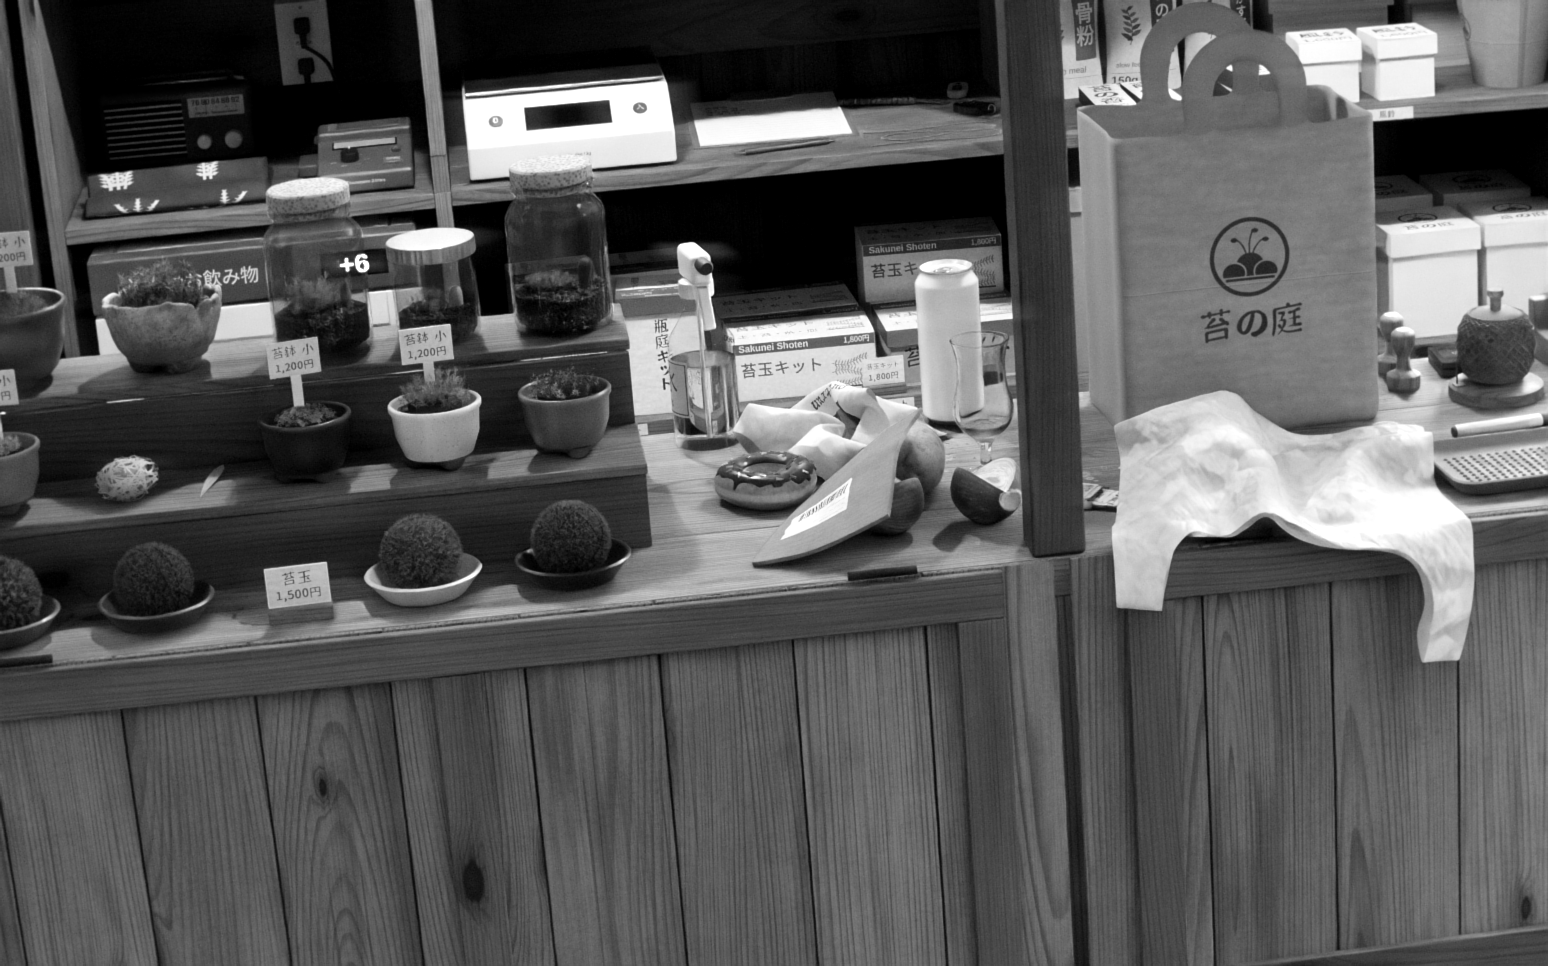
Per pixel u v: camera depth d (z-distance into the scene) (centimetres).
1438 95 456.3
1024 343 298.4
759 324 465.1
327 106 483.0
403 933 307.2
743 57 488.3
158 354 321.1
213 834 302.4
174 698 297.2
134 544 309.9
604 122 445.1
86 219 441.6
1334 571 306.3
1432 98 454.7
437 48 460.6
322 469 312.8
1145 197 326.9
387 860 305.0
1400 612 309.4
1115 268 330.4
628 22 481.6
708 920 310.1
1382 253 466.6
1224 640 308.2
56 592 310.5
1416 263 462.9
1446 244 462.3
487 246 492.7
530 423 315.0
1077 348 460.1
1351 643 309.7
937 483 322.7
